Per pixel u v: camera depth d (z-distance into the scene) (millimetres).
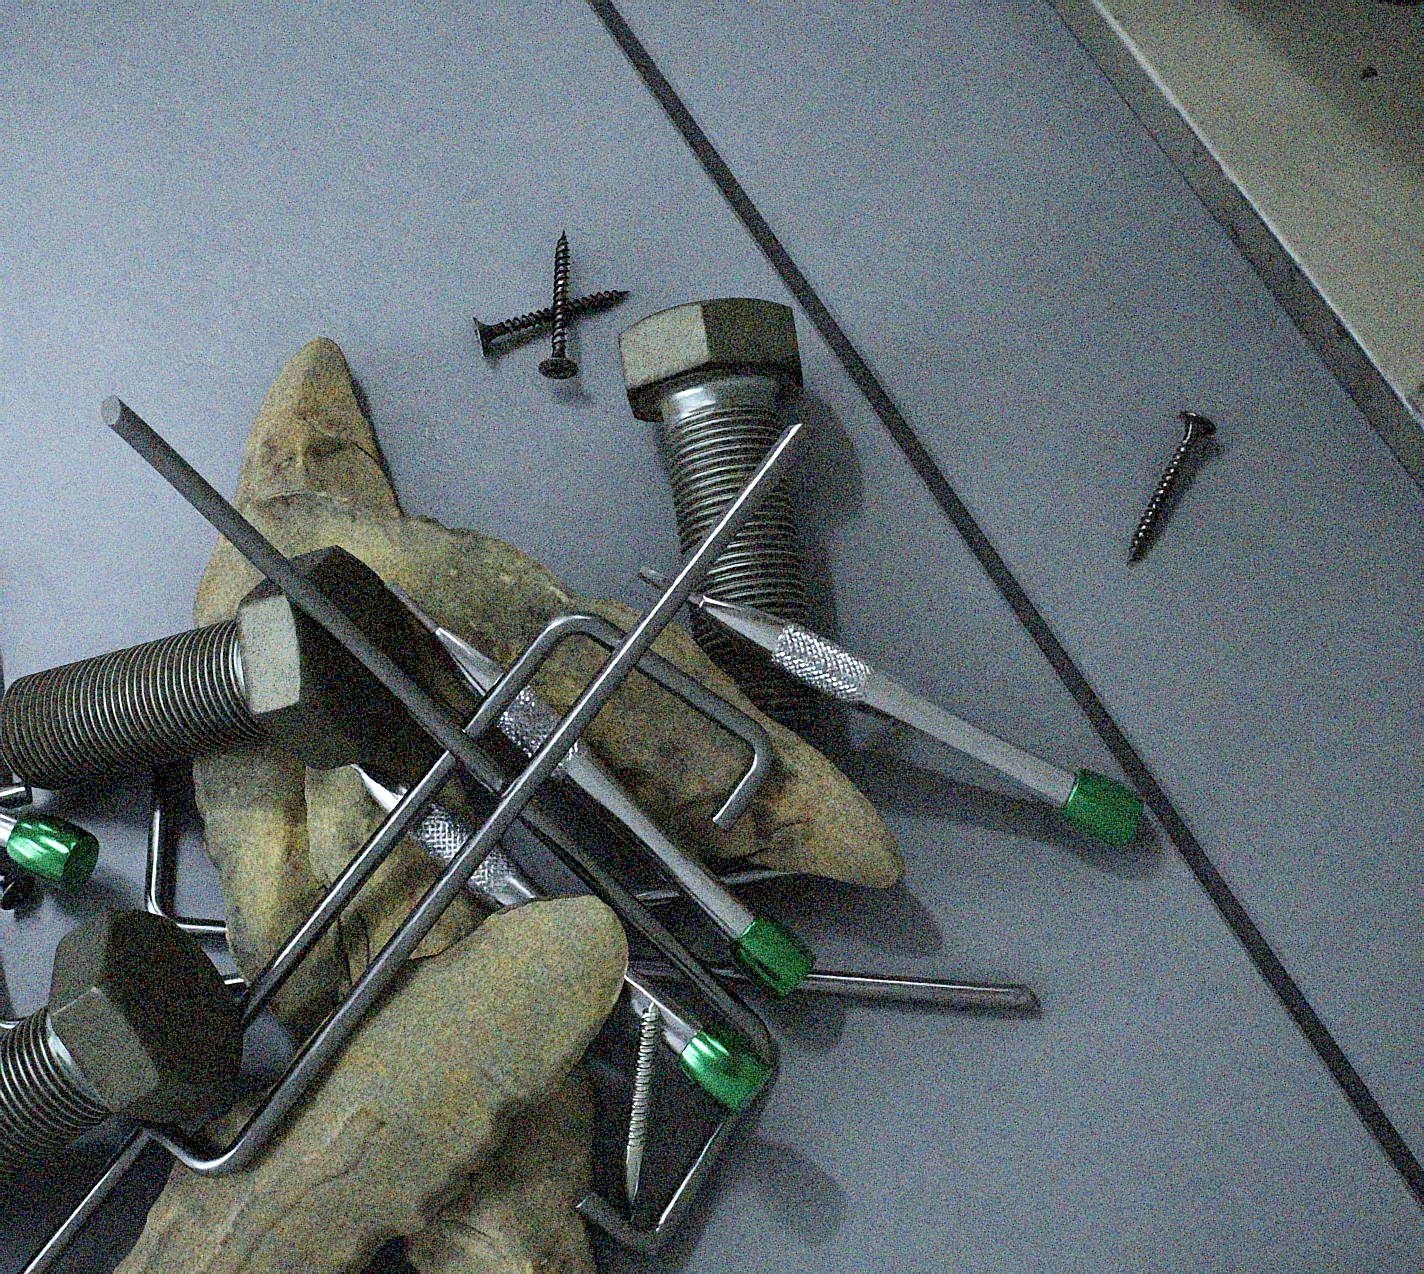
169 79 614
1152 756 552
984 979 538
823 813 522
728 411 547
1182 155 590
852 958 540
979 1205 523
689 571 509
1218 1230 520
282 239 599
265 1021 540
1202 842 546
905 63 609
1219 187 581
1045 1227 521
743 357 544
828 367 584
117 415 481
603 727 525
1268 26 586
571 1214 511
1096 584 565
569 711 506
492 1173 508
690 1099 532
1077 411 579
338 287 594
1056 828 548
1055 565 567
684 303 590
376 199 601
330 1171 496
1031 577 566
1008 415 579
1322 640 559
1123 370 581
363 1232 499
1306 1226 519
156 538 576
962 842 547
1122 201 595
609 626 512
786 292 590
